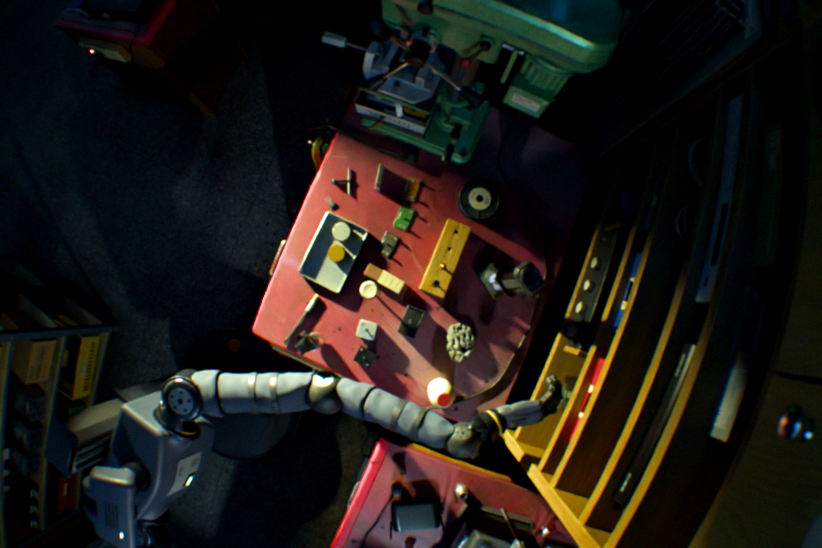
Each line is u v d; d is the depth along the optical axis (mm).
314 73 1987
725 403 446
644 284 733
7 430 1386
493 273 1086
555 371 1019
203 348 1642
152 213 1938
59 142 1961
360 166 1147
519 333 1123
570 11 513
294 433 1787
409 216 1136
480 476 1050
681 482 460
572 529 568
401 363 1116
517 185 1147
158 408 894
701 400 468
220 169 1954
